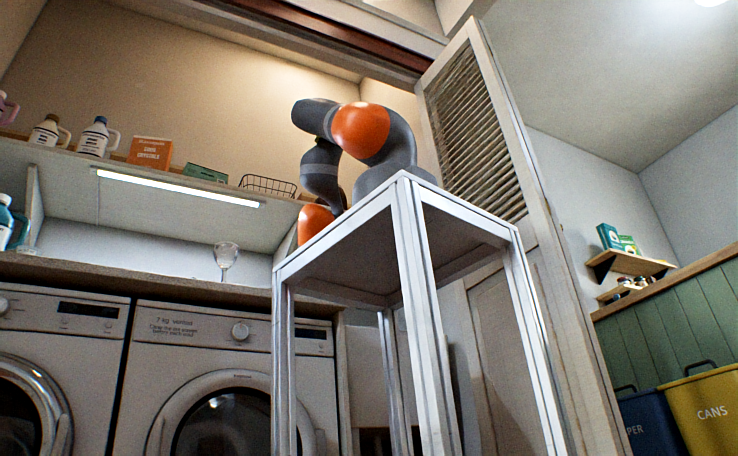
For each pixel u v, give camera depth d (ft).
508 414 4.207
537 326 2.995
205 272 6.492
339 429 4.337
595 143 13.342
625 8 9.363
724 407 3.667
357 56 6.622
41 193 5.309
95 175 5.150
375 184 3.579
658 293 5.549
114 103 7.130
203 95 8.162
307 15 6.354
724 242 12.015
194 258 6.515
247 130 8.256
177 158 7.218
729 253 4.780
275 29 6.029
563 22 9.597
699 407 3.842
